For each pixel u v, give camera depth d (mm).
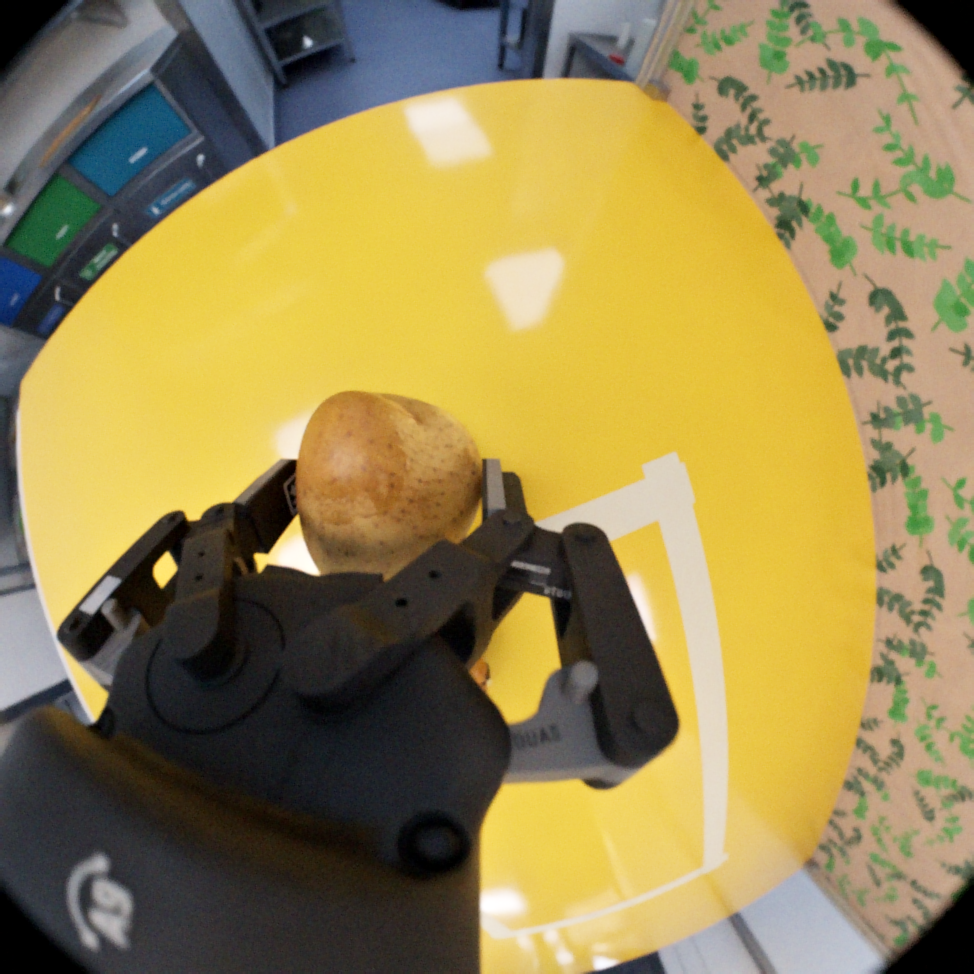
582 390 270
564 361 270
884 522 256
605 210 273
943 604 154
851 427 276
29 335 430
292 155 268
